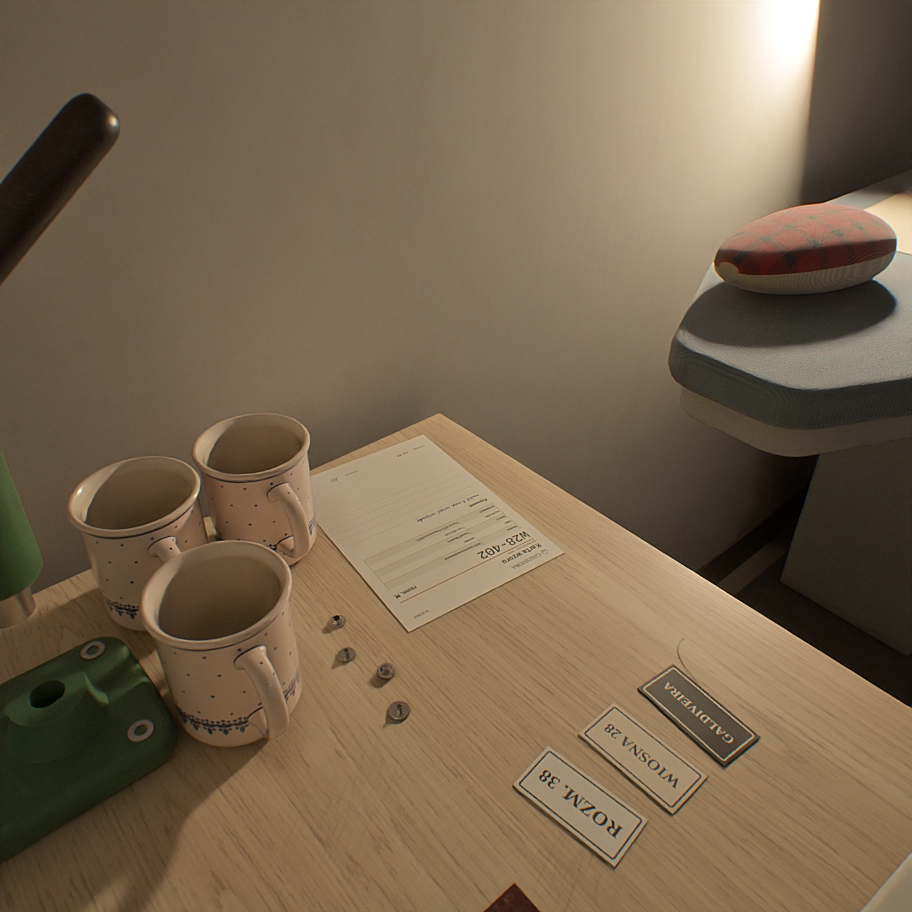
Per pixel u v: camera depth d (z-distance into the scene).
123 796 0.451
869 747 0.477
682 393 0.814
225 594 0.504
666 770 0.463
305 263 0.682
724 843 0.427
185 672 0.437
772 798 0.449
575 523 0.655
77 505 0.525
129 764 0.447
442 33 0.675
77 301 0.568
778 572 1.614
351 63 0.630
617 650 0.541
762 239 0.810
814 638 1.465
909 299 0.847
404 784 0.457
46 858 0.421
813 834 0.432
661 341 1.137
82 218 0.546
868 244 0.816
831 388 0.688
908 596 1.378
